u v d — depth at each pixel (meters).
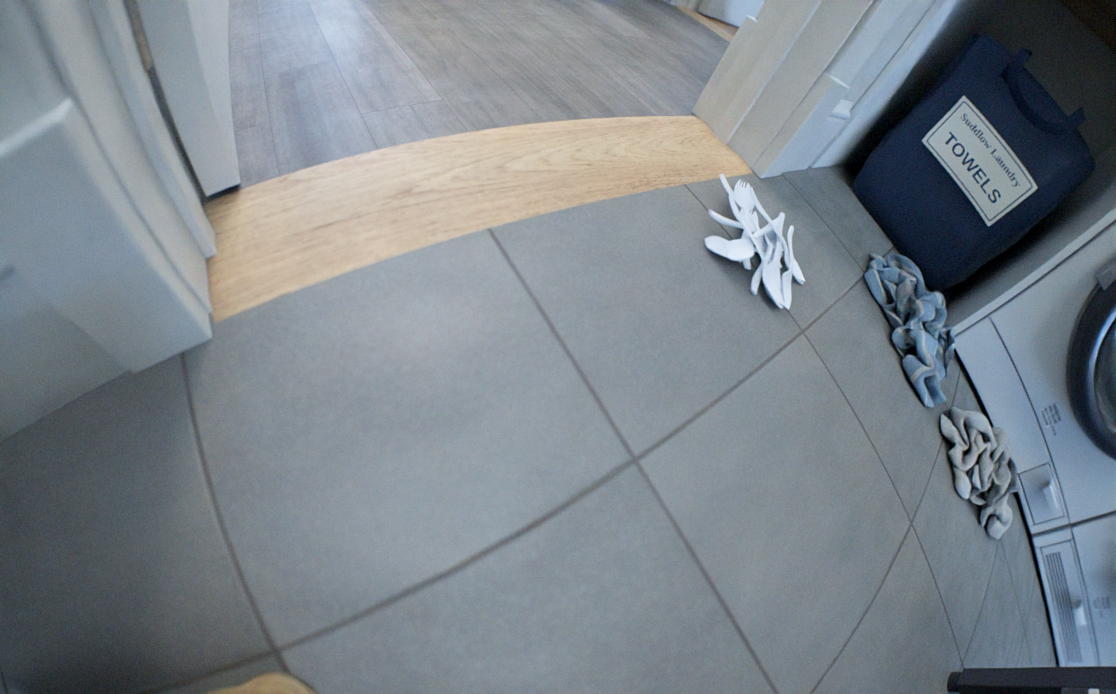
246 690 0.144
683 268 0.462
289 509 0.248
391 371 0.318
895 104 0.674
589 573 0.281
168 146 0.215
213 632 0.186
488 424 0.319
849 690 0.258
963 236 0.566
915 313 0.524
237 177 0.344
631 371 0.376
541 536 0.287
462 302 0.365
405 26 0.629
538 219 0.439
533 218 0.438
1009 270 0.508
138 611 0.168
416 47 0.587
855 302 0.554
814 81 0.471
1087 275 0.289
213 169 0.315
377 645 0.220
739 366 0.414
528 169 0.470
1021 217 0.427
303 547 0.238
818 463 0.383
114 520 0.191
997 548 0.408
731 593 0.295
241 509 0.236
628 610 0.273
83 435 0.206
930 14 0.370
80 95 0.097
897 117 0.771
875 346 0.518
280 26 0.563
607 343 0.383
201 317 0.268
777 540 0.328
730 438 0.369
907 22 0.393
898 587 0.329
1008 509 0.387
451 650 0.232
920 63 0.522
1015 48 0.409
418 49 0.585
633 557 0.294
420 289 0.360
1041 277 0.388
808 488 0.364
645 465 0.335
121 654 0.143
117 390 0.235
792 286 0.514
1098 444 0.280
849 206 0.744
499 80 0.578
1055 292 0.361
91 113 0.110
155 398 0.246
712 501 0.333
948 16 0.375
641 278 0.436
